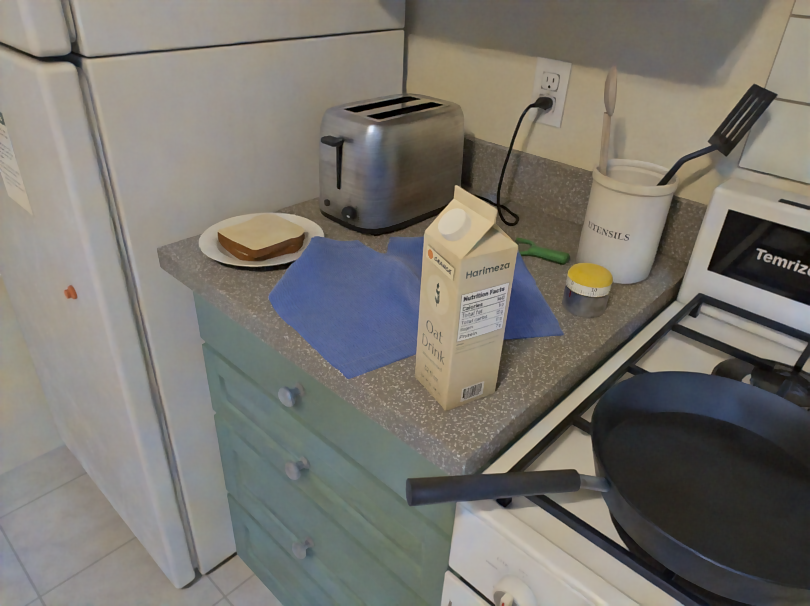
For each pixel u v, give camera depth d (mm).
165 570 1382
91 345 1100
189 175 987
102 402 1206
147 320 1037
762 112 793
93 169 871
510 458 644
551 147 1115
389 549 858
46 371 1521
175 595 1414
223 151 1016
